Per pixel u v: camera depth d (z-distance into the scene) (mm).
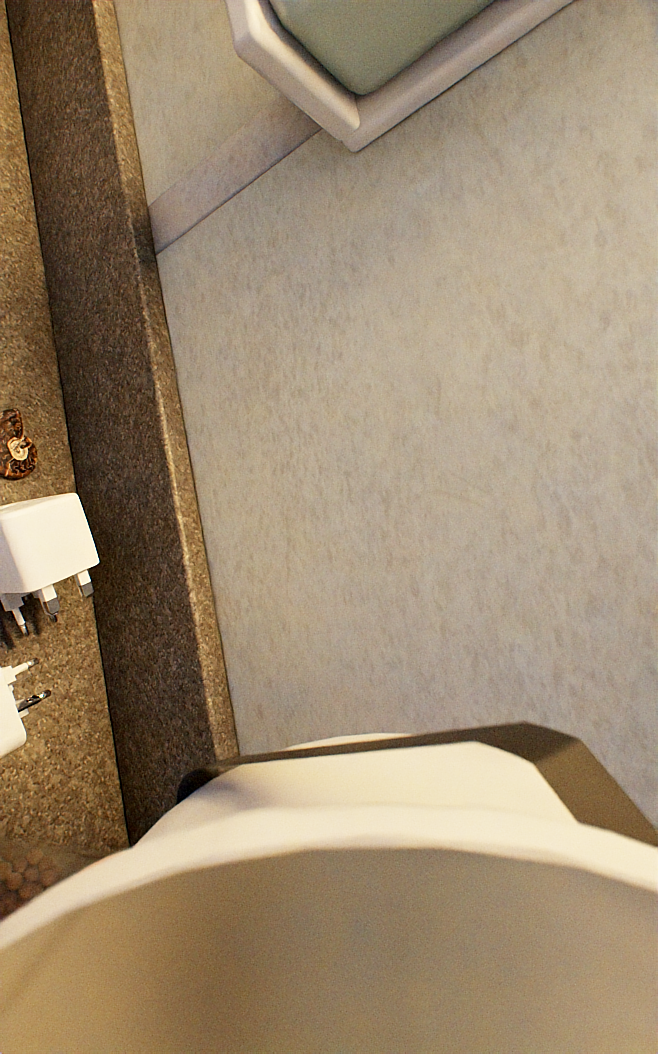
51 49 427
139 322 378
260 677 352
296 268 328
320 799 62
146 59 396
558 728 254
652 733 233
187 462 377
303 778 68
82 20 405
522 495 260
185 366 382
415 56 259
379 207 297
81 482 420
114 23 407
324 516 321
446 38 261
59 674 388
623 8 232
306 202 322
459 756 72
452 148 274
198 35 367
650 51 227
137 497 384
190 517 369
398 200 290
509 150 259
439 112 277
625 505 236
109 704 411
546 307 252
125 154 390
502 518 265
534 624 258
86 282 410
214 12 358
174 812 75
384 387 298
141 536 383
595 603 244
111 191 391
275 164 334
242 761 68
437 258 279
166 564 370
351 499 311
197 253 372
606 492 240
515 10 243
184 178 375
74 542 333
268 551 345
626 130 232
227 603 366
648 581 232
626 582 237
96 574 413
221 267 361
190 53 371
